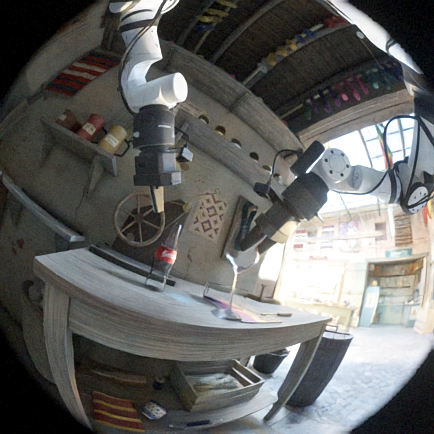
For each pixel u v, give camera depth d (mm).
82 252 287
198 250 830
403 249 2518
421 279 1535
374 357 726
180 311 253
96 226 565
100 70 518
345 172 221
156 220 599
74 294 126
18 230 274
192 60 723
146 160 268
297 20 380
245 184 1075
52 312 102
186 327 204
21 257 268
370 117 723
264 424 262
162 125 240
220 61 1078
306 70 875
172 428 141
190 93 926
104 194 600
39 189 381
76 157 514
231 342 272
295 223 307
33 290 203
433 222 1244
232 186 1009
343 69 640
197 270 810
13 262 215
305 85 1038
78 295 129
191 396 336
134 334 180
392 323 2168
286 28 518
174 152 293
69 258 193
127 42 113
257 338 311
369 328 2463
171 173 267
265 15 440
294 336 399
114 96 620
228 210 968
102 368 323
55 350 74
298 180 288
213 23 575
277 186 999
